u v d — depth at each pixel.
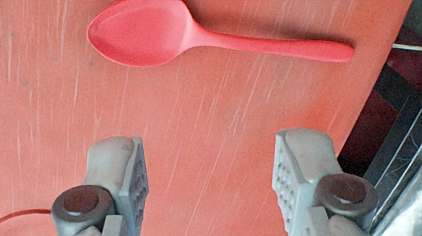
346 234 0.068
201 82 0.210
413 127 0.343
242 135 0.241
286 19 0.197
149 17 0.174
